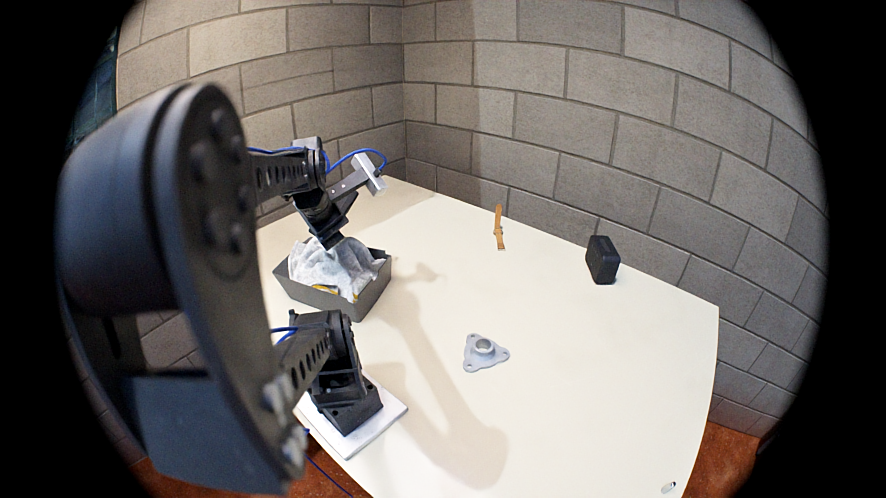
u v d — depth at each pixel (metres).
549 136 1.121
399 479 0.383
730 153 0.674
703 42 0.567
